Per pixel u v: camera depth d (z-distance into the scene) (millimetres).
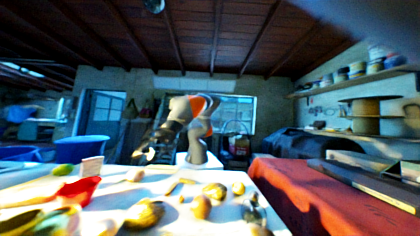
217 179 555
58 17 1294
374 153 1094
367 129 994
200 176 575
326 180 548
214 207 376
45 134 3201
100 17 1268
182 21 1262
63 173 498
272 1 1036
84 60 1906
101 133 2578
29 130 3030
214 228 304
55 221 170
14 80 3093
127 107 2029
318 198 401
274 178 594
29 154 981
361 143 1191
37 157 1033
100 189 434
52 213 183
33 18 1308
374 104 985
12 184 466
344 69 1238
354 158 663
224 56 1770
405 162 483
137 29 1389
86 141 1613
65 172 502
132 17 1249
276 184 576
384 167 563
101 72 2193
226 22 1247
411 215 352
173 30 1352
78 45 1706
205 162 880
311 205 389
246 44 1522
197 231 293
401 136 944
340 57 1464
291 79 2229
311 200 398
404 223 320
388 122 1018
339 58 1475
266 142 1651
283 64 1735
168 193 414
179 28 1349
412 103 909
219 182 488
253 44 1505
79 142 1554
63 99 3757
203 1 1065
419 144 871
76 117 2116
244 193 458
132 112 1975
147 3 872
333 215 334
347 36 1332
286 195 507
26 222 146
